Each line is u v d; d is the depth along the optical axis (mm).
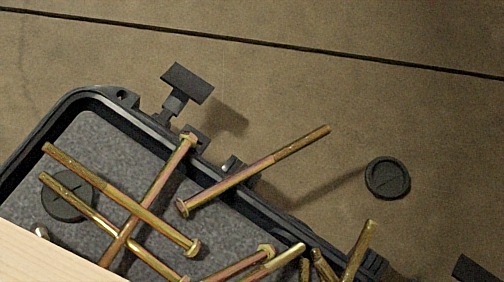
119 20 728
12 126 688
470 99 701
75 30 724
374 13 734
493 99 701
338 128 689
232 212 582
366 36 724
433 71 711
